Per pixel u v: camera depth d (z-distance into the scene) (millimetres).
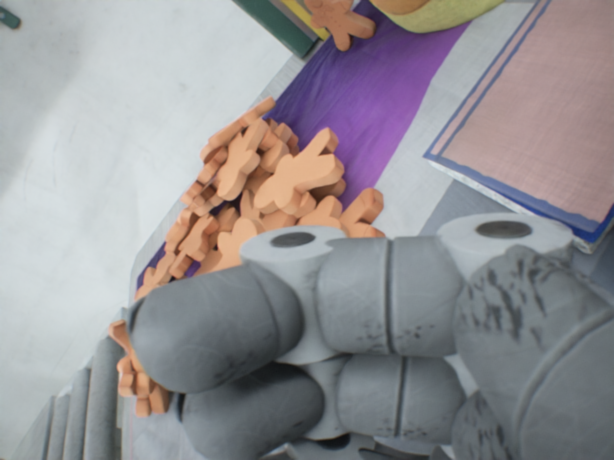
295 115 478
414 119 314
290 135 403
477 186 229
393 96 350
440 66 320
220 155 424
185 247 433
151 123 746
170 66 702
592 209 164
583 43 208
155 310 73
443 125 287
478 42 299
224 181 383
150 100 724
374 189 293
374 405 94
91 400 559
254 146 386
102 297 918
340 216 307
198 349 70
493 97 245
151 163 787
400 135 318
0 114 653
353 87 408
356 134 364
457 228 82
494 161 223
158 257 601
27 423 1075
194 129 776
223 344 73
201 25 680
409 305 75
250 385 91
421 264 76
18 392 1002
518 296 56
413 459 107
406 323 75
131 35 656
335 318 80
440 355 80
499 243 71
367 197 294
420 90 325
